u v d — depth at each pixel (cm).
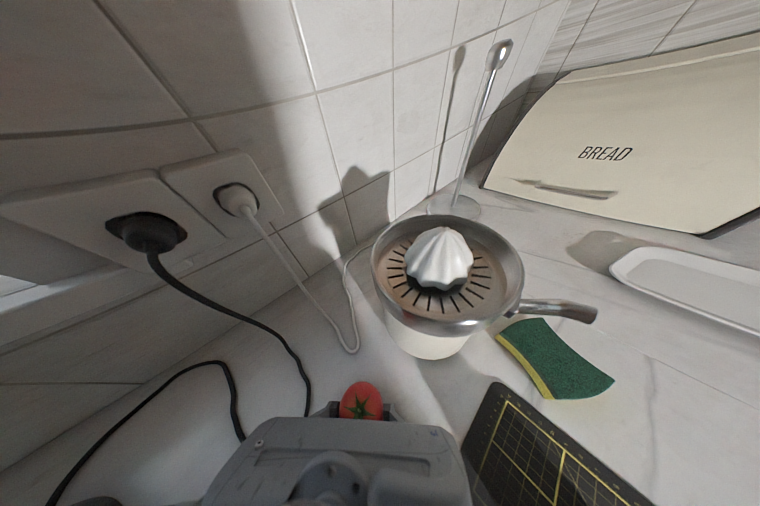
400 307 16.1
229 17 18.8
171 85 18.6
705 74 36.5
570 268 35.5
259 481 13.8
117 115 17.9
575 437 22.3
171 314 28.7
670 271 32.7
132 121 18.4
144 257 20.9
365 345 30.6
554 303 15.6
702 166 34.5
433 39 32.3
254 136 23.4
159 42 17.5
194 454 25.5
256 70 21.1
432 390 25.8
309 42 22.7
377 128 33.6
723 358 26.1
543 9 46.7
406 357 28.7
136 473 25.5
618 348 27.1
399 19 27.6
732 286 30.6
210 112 20.5
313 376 28.7
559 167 43.5
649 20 47.5
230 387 29.0
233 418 26.5
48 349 23.8
